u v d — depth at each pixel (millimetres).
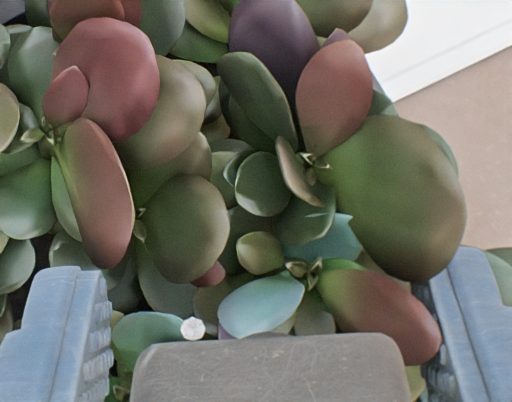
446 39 340
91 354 181
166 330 209
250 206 199
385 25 227
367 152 186
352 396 110
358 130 187
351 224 193
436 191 172
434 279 183
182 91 200
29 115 225
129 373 237
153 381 116
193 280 210
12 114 218
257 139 218
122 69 195
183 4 233
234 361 118
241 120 214
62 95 208
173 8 233
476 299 175
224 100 237
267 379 114
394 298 176
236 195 199
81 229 214
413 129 174
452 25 341
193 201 206
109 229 203
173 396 113
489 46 339
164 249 212
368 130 184
